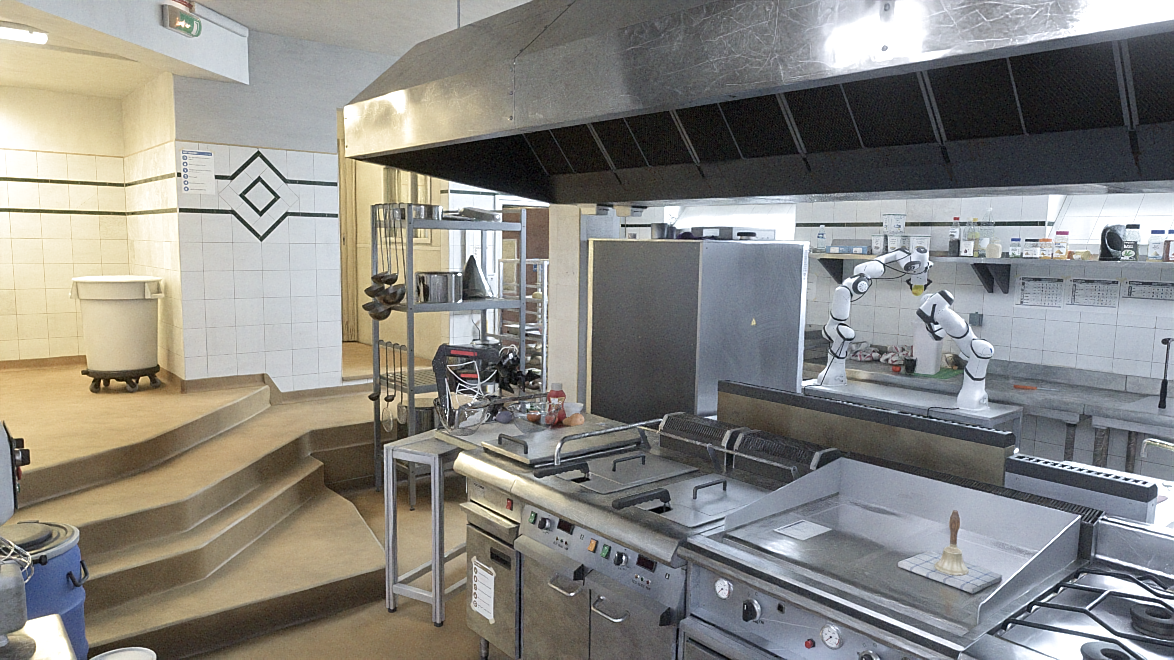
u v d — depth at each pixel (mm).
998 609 1854
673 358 3973
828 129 2662
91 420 4688
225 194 5585
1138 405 4342
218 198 5558
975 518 2381
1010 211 5242
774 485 2792
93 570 3363
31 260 6291
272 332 5894
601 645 2585
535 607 2860
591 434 3090
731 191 3188
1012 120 2241
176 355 5678
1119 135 2082
